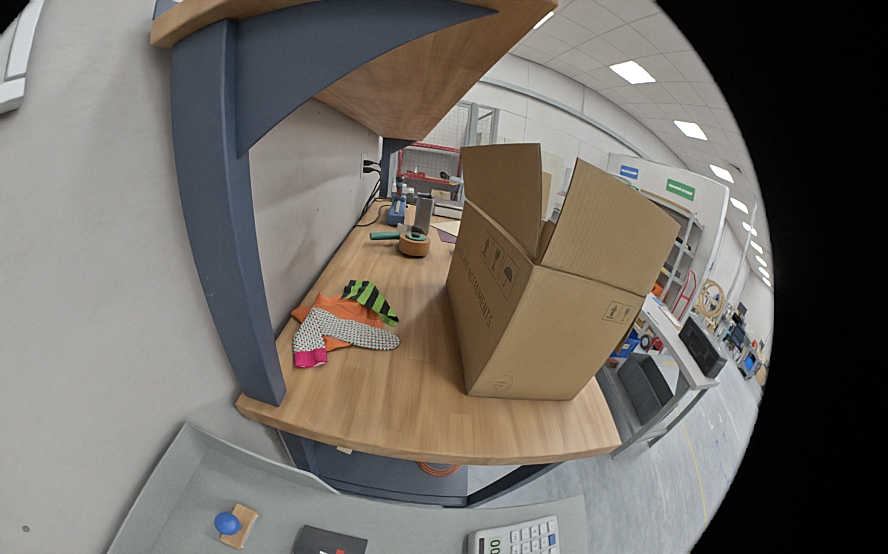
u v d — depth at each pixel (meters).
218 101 0.128
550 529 0.136
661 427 0.495
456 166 3.420
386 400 0.366
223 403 0.349
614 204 0.139
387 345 0.464
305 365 0.415
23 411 0.055
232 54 0.112
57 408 0.090
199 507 0.198
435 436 0.307
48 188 0.073
